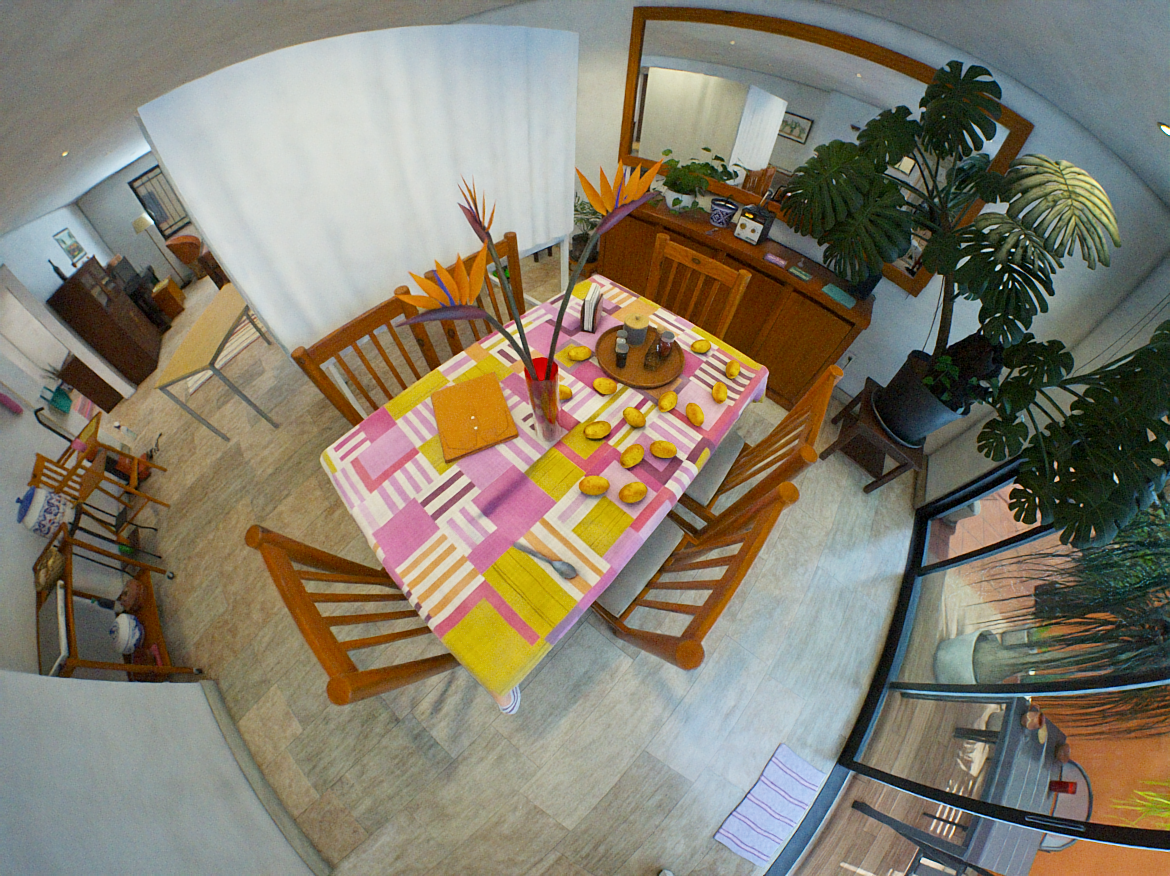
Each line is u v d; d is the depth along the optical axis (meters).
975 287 0.695
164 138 0.233
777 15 0.820
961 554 1.176
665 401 1.057
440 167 0.885
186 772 0.420
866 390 1.691
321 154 0.575
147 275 2.108
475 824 0.838
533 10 1.367
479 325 2.416
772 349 1.959
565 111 1.034
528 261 2.999
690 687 1.236
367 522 0.807
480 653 0.669
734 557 0.666
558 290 2.727
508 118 0.920
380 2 0.861
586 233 2.487
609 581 0.798
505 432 0.979
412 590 0.726
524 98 0.881
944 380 1.109
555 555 0.817
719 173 1.566
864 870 0.608
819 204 1.264
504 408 1.029
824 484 1.845
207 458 1.594
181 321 2.528
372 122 0.614
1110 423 0.396
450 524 0.837
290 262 0.712
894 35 0.581
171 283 2.476
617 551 0.825
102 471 0.870
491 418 1.004
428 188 0.909
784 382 2.055
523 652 0.676
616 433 1.033
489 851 0.771
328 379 0.955
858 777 0.925
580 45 1.489
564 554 0.820
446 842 0.768
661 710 1.178
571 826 0.874
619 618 1.018
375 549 0.774
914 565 1.541
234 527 1.385
